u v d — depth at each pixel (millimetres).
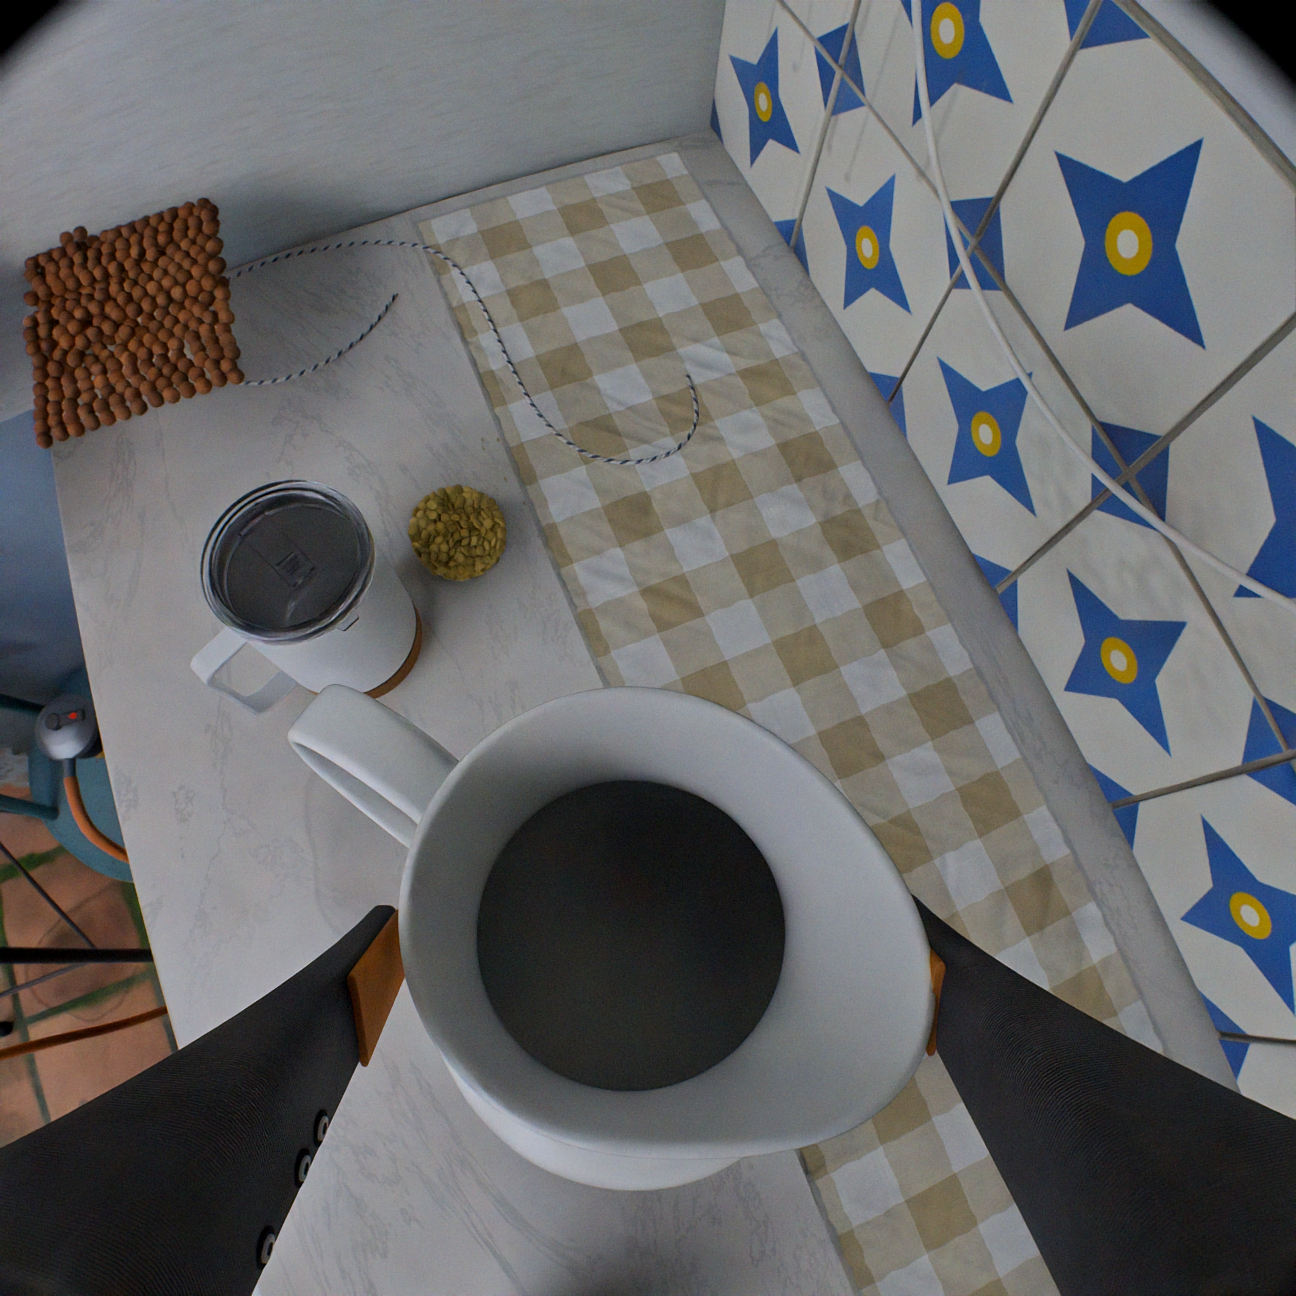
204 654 394
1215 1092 61
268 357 558
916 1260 411
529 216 601
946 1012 89
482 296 577
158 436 537
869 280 519
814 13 446
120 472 528
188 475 529
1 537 737
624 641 506
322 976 89
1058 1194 62
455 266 581
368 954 96
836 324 583
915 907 95
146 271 456
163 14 398
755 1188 421
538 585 515
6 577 793
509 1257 407
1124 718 443
